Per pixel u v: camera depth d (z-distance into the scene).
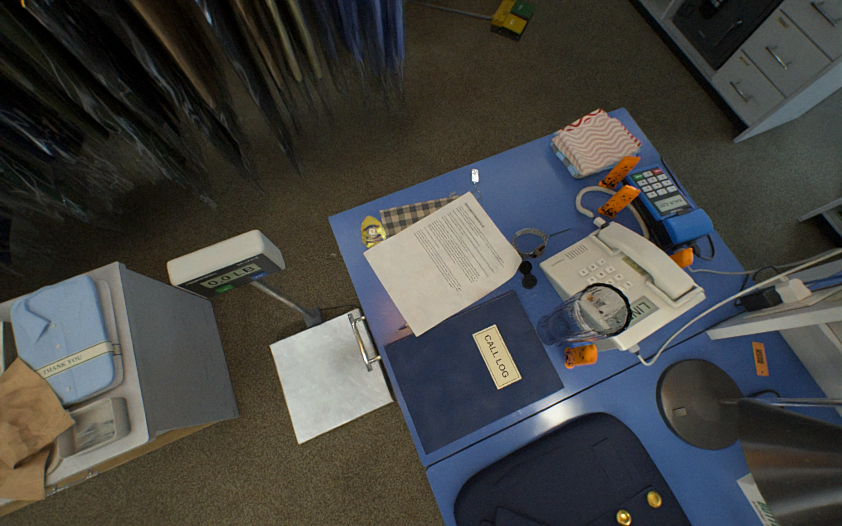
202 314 1.461
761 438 0.329
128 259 1.630
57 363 0.934
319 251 1.653
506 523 0.548
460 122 1.890
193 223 1.690
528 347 0.663
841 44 1.377
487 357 0.656
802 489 0.303
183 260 0.788
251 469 1.371
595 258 0.692
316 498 1.343
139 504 1.331
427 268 0.725
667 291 0.611
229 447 1.394
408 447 1.401
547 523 0.554
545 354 0.659
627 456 0.585
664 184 0.745
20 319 0.957
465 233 0.749
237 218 1.700
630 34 2.101
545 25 2.116
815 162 1.838
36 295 0.979
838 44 1.384
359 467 1.378
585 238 0.724
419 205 0.770
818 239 1.702
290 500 1.340
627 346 0.585
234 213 1.708
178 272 0.780
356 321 0.774
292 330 1.538
